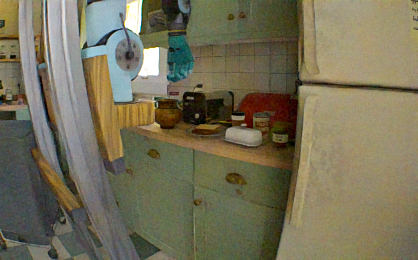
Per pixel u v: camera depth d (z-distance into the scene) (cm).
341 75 56.8
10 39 219.5
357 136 54.6
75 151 30.1
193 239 112.2
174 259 134.5
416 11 40.4
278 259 69.3
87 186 31.5
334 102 58.5
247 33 119.4
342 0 54.1
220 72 170.5
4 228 93.1
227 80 167.1
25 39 53.0
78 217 32.0
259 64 151.7
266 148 93.0
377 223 49.0
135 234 159.6
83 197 33.4
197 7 138.8
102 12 44.9
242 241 94.6
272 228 84.7
